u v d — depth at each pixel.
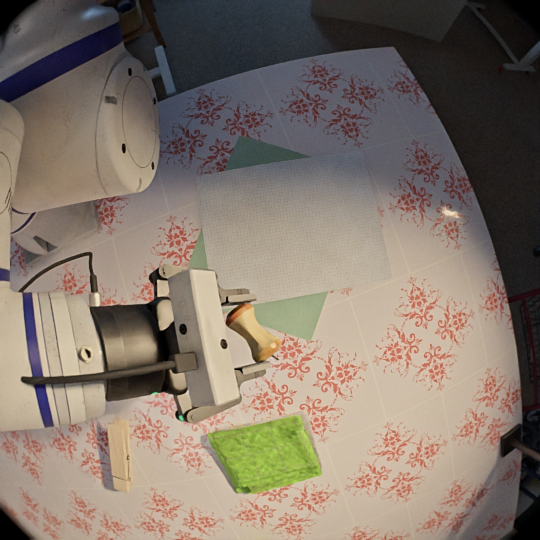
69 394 0.165
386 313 0.509
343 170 0.523
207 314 0.213
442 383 0.500
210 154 0.526
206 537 0.478
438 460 0.489
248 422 0.497
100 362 0.184
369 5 1.175
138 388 0.216
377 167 0.525
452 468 0.487
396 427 0.495
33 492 0.477
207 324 0.210
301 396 0.500
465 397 0.497
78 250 0.516
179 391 0.252
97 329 0.207
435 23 1.177
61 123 0.226
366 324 0.508
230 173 0.523
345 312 0.509
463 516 0.475
